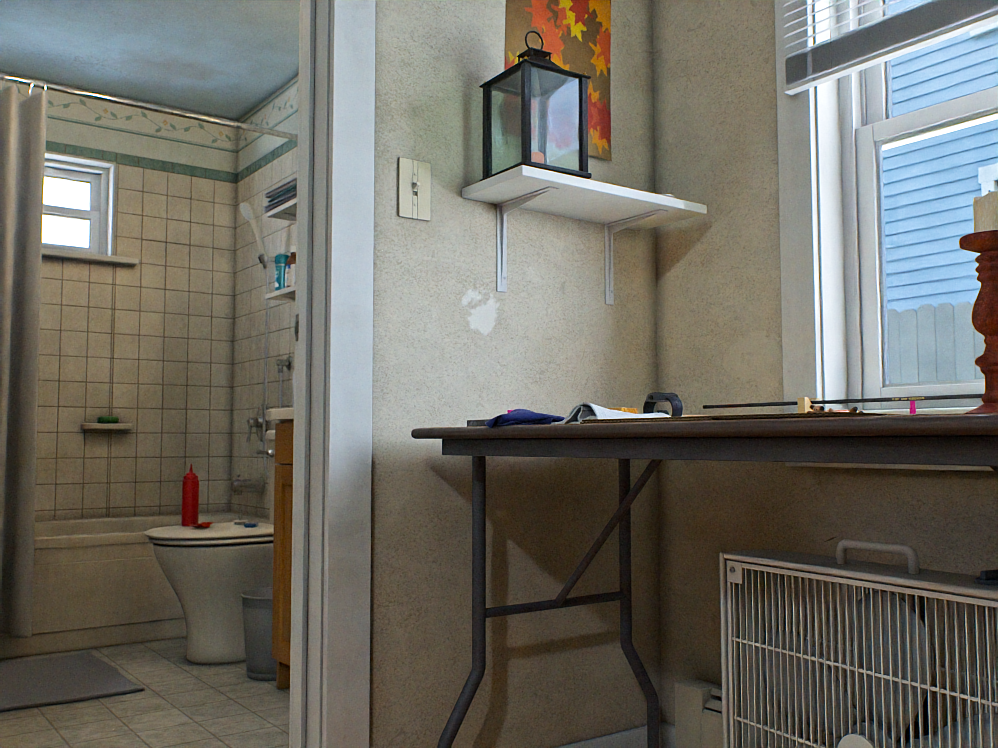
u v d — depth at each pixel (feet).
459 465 5.991
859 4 5.651
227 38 11.655
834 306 6.014
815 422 3.318
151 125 13.853
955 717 5.152
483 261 6.196
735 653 4.924
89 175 13.692
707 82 6.803
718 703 6.302
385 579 5.631
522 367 6.337
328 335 5.470
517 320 6.335
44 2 10.701
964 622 4.160
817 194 6.009
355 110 5.633
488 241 6.230
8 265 9.921
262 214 13.642
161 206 13.865
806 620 5.945
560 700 6.364
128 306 13.505
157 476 13.606
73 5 10.775
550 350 6.490
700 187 6.816
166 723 7.787
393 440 5.719
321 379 5.485
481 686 5.993
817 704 4.446
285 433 8.809
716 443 3.883
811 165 5.992
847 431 3.213
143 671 9.557
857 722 4.249
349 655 5.404
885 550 4.310
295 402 5.770
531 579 6.278
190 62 12.390
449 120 6.101
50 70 12.656
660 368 7.067
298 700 5.470
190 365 13.981
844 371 6.037
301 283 5.675
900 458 3.223
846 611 4.321
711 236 6.713
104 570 10.757
